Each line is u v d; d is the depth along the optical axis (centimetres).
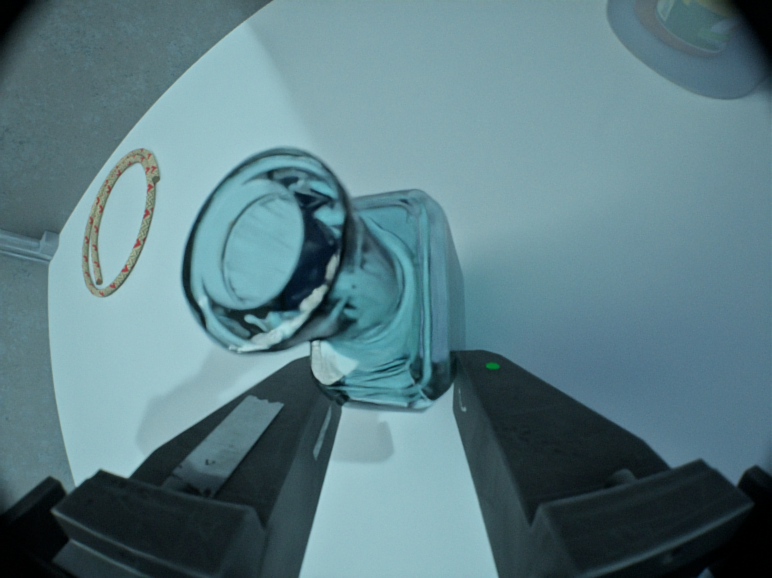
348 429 20.3
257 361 23.5
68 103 29.8
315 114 26.3
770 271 12.2
